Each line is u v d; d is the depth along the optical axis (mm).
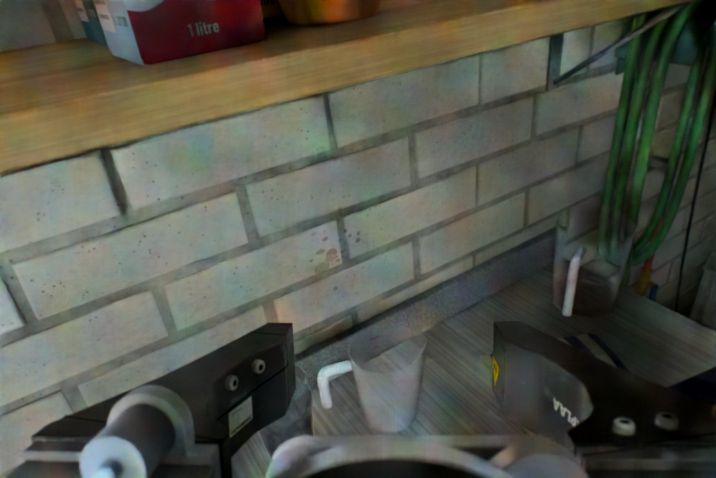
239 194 526
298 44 251
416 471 66
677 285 1291
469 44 287
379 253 669
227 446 106
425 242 702
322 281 632
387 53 260
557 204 844
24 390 479
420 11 319
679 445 96
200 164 487
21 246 432
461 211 717
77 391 513
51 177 420
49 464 99
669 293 1283
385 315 691
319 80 245
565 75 675
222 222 522
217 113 225
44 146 193
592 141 827
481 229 759
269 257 573
